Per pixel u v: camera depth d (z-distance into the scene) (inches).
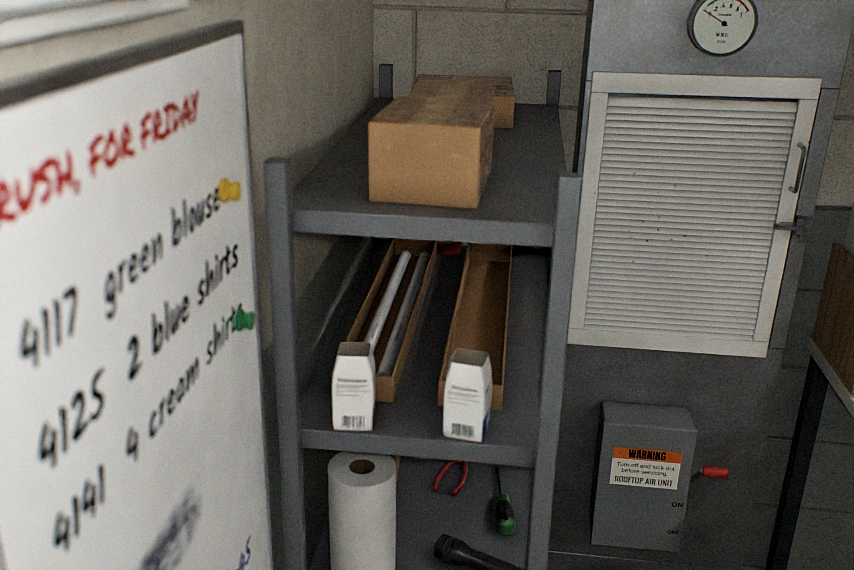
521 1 72.07
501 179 50.46
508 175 51.33
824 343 76.23
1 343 22.03
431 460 70.67
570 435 80.44
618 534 78.88
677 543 78.47
